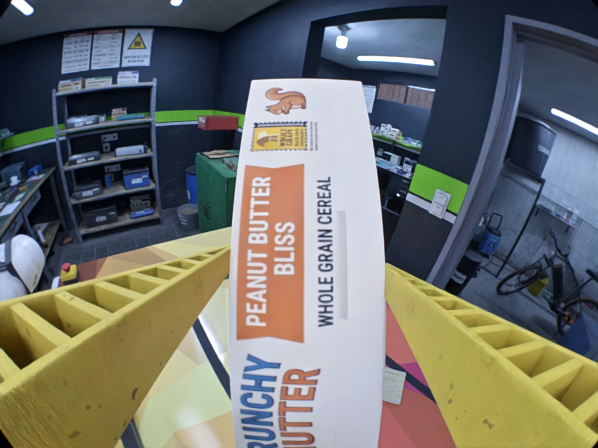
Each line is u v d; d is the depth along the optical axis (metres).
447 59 0.693
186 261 0.065
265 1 1.350
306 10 1.176
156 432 0.334
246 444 0.069
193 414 0.408
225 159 1.916
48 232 1.603
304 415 0.073
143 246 2.120
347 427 0.072
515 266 2.758
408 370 0.599
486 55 0.564
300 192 0.096
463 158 0.775
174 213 2.823
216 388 0.488
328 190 0.096
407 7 0.729
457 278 2.061
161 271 0.055
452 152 0.806
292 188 0.097
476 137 0.710
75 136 1.694
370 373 0.078
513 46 0.495
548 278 2.283
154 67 1.950
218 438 0.370
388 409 0.483
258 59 1.722
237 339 0.081
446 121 0.790
